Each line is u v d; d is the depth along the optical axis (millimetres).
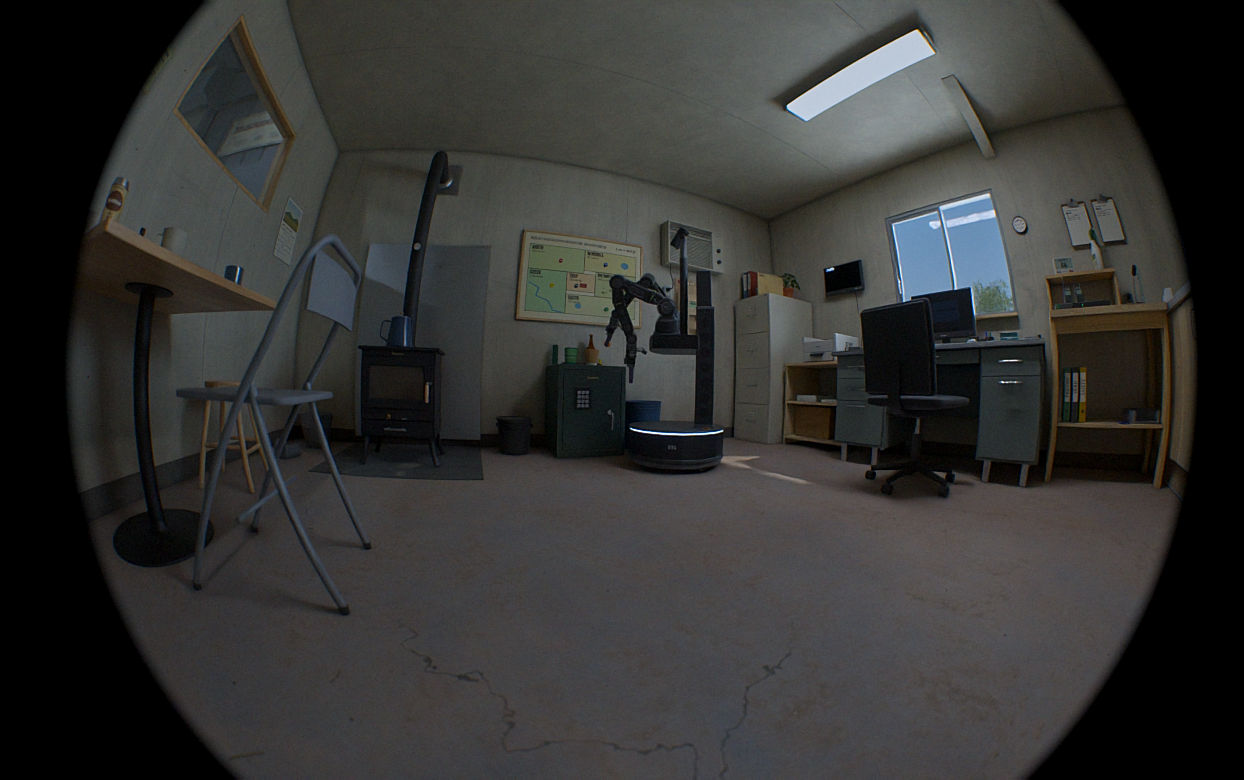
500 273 2632
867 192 2533
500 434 2371
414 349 1754
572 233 2868
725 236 3517
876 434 1916
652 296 2052
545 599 717
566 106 2047
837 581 729
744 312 3334
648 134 2405
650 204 3170
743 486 1728
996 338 1569
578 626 622
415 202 2325
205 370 834
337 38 856
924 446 2116
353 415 2144
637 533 1159
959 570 587
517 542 1021
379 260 2201
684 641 575
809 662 454
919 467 1376
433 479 1582
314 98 1229
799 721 314
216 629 184
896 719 241
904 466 1472
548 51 1488
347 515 949
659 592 775
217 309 643
